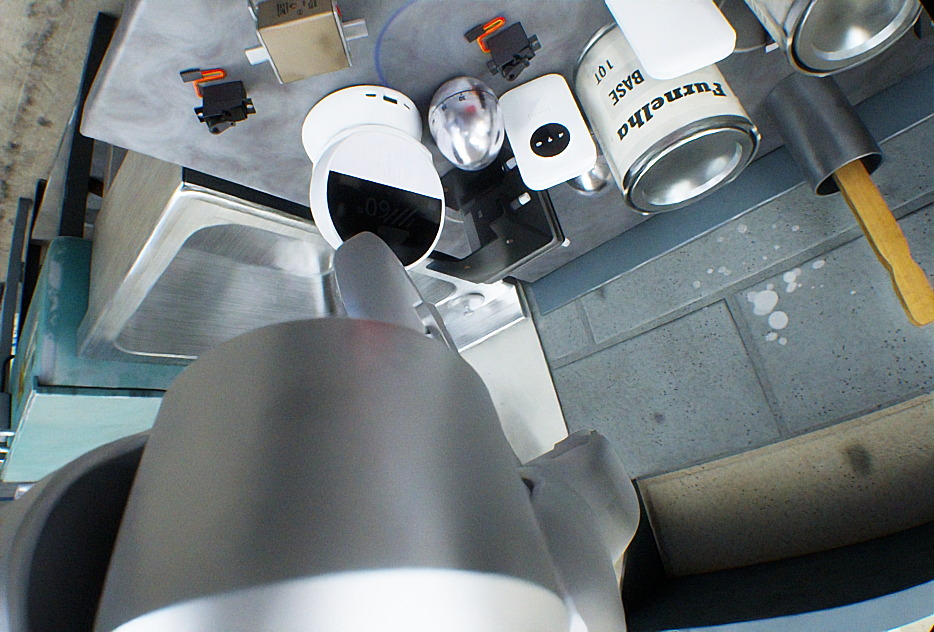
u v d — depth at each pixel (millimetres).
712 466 618
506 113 396
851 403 522
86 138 858
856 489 506
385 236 371
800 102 448
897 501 476
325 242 572
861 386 517
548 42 367
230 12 283
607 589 83
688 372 651
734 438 603
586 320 763
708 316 642
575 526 94
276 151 406
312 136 378
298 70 306
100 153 1095
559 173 366
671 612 487
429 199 395
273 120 374
